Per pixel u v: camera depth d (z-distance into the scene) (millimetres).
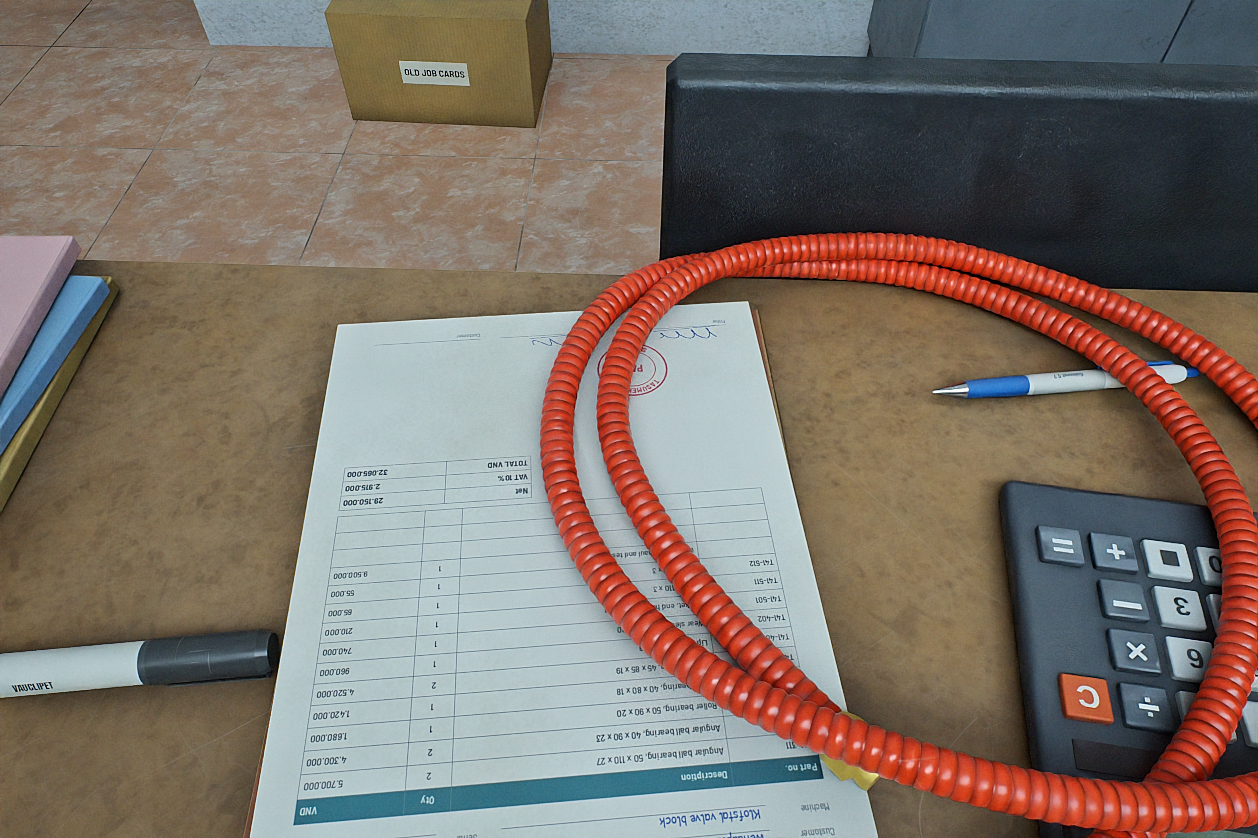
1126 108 442
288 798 306
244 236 1685
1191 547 382
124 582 387
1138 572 374
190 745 343
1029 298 476
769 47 2084
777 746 318
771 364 470
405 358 436
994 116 447
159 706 353
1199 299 503
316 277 511
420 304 498
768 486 389
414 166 1826
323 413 414
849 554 398
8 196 1759
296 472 425
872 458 431
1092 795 276
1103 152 459
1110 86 440
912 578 390
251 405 451
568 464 379
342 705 327
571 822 301
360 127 1914
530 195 1767
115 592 384
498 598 354
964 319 492
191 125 1917
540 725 322
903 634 373
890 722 350
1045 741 330
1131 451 434
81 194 1764
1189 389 460
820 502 415
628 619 331
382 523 376
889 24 1841
